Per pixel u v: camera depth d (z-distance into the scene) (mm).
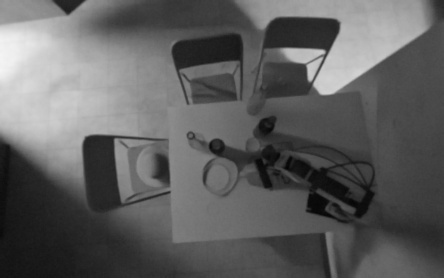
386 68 877
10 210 1733
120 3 1993
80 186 1748
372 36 1883
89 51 1927
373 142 986
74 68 1906
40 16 1947
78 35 1954
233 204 984
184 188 1000
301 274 1610
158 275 1633
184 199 992
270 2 1957
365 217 542
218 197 990
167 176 1305
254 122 1039
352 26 1902
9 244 1694
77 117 1837
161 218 1695
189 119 1049
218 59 1183
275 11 1942
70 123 1831
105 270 1648
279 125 1034
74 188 1747
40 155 1795
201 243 1660
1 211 1702
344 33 1894
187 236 968
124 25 1958
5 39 1966
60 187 1751
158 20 1957
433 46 682
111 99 1854
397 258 898
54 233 1698
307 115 1038
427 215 748
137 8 1981
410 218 818
